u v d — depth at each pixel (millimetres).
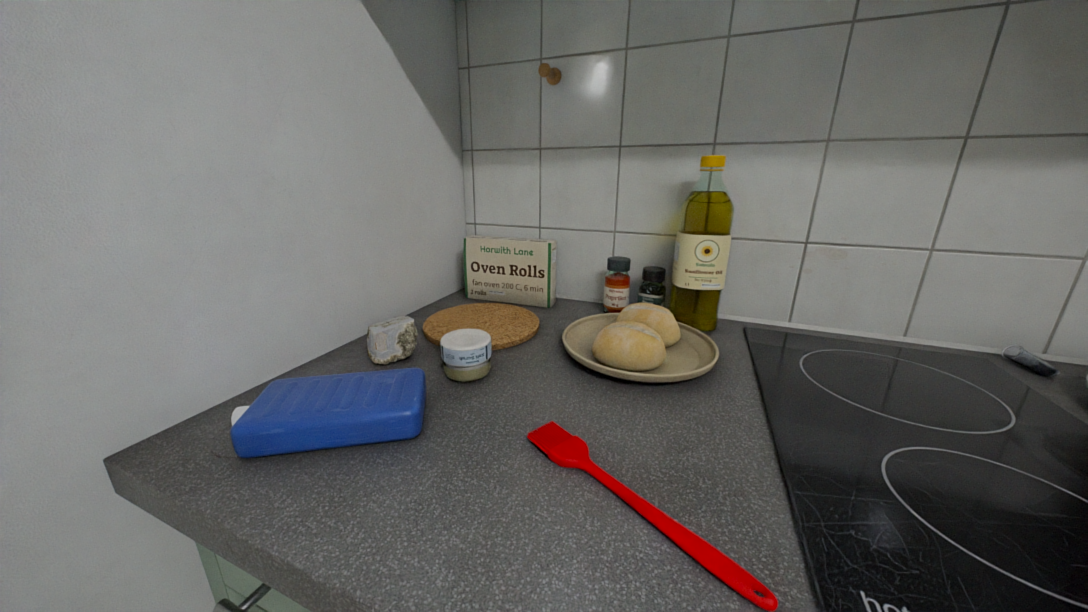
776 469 332
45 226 299
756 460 342
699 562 248
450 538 269
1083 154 469
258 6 417
